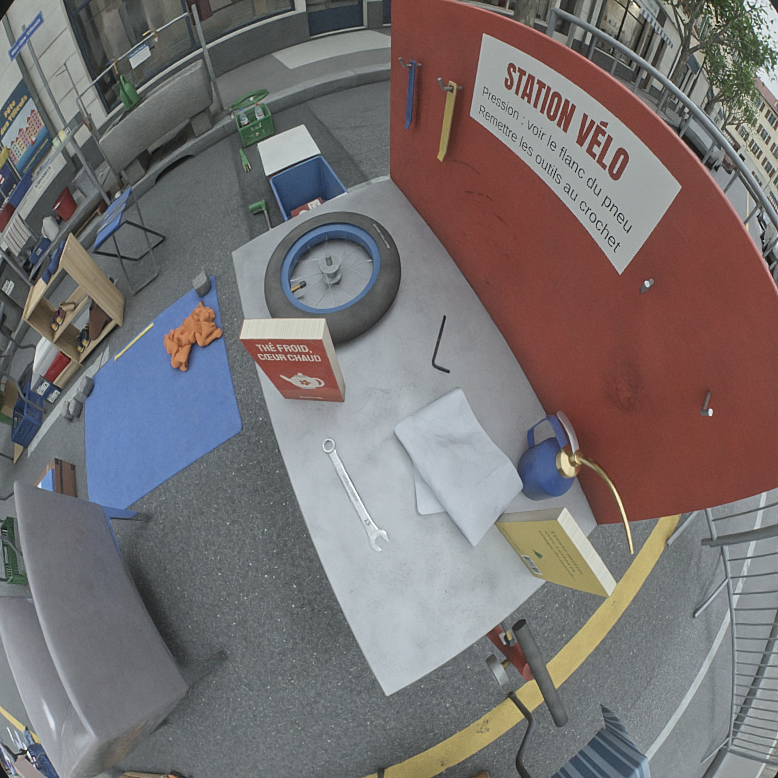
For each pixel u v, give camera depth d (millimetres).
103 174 1485
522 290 415
